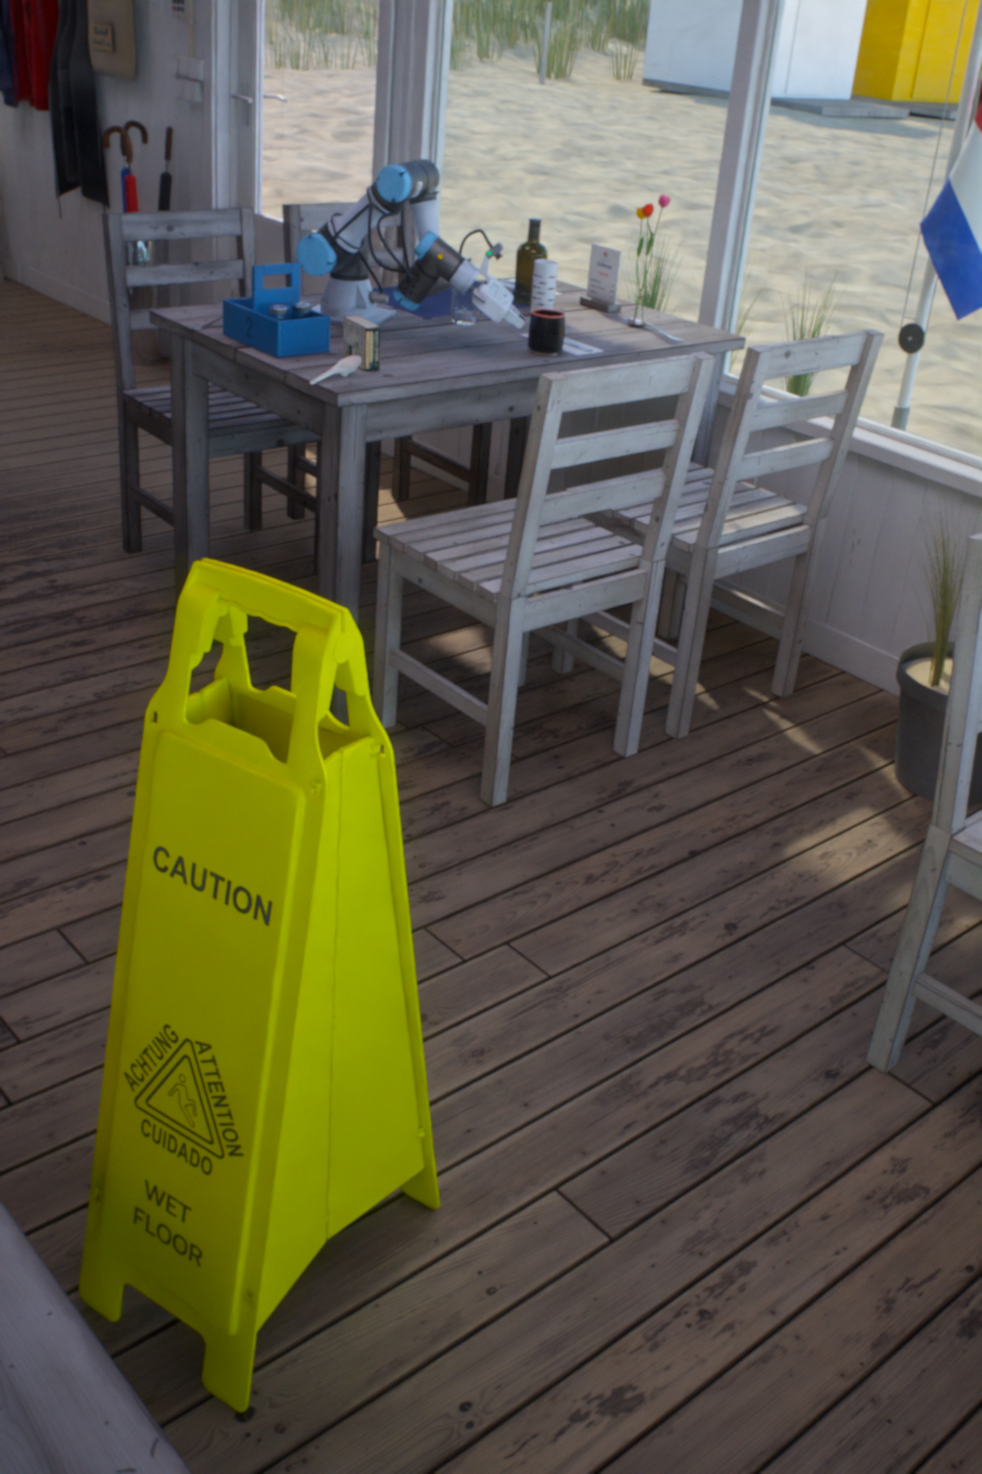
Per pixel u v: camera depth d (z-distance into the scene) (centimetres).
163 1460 111.3
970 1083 227.3
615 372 255.2
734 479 292.7
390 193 294.8
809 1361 178.4
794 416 297.7
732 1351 179.0
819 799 303.3
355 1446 163.3
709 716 332.9
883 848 287.9
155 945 155.8
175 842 150.9
